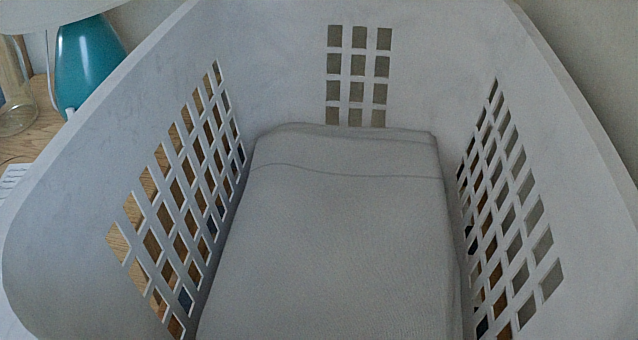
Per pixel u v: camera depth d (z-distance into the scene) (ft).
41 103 2.216
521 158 1.811
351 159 1.816
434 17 1.919
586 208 0.892
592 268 0.818
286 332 1.212
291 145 1.859
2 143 1.924
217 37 1.738
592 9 1.147
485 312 1.328
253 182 1.753
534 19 1.671
